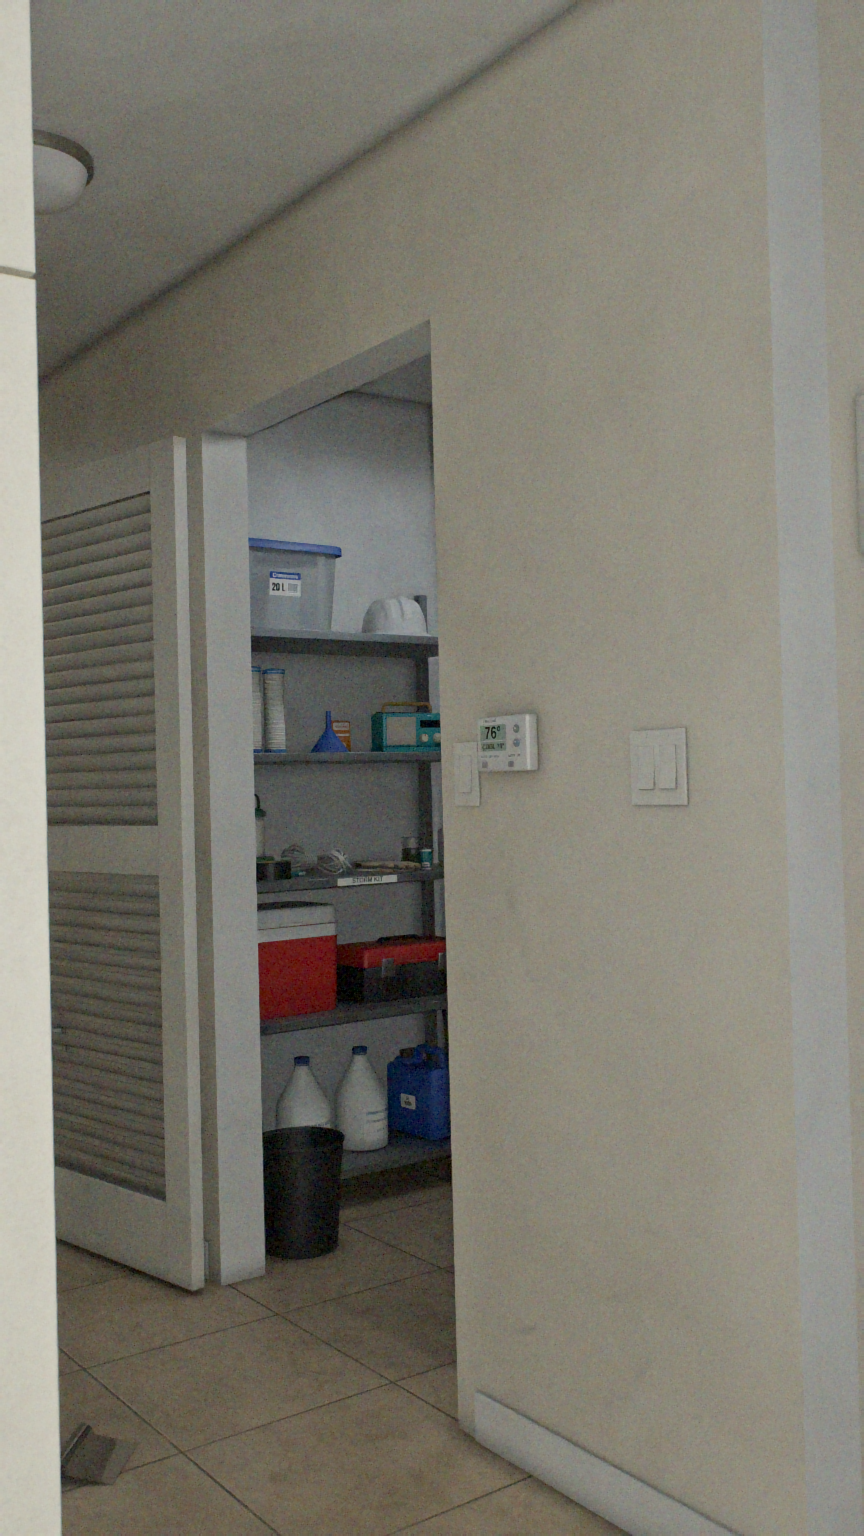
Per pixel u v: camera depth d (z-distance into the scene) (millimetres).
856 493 2027
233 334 3204
